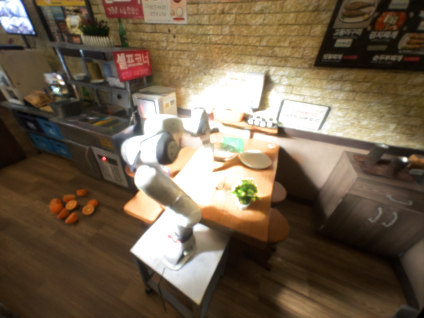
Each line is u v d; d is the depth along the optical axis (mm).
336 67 1248
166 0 1467
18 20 1983
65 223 1702
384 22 1073
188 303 1216
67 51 2170
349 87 1293
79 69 2282
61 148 2283
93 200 1861
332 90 1341
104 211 1824
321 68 1299
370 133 1397
